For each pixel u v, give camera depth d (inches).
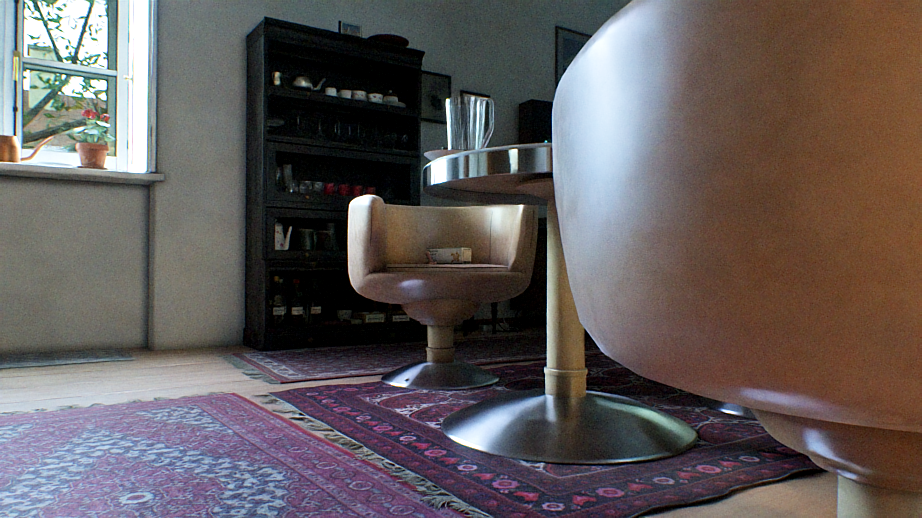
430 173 61.91
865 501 26.28
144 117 126.58
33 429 65.11
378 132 155.51
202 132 133.58
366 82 153.86
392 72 151.66
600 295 24.27
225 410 73.76
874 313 16.98
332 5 149.89
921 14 16.52
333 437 62.04
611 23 24.01
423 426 66.61
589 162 25.15
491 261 101.49
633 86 22.41
